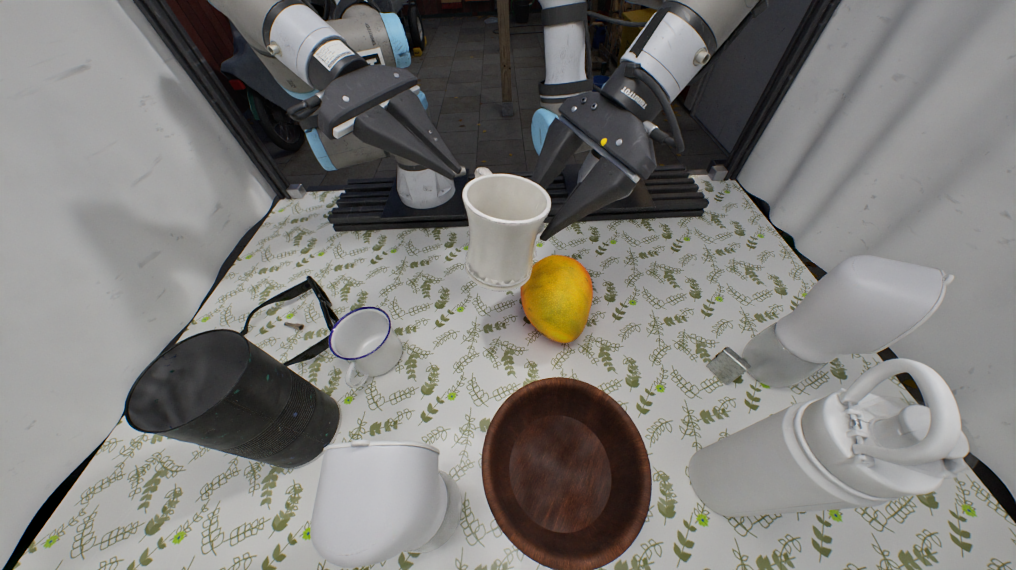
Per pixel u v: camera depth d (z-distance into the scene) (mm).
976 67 388
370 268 645
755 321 539
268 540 373
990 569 338
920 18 436
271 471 419
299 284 574
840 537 359
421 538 279
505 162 2520
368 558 197
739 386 470
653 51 262
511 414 404
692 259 633
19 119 392
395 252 672
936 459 165
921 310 290
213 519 388
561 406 441
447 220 708
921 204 448
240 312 585
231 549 369
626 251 653
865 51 516
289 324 555
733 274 605
